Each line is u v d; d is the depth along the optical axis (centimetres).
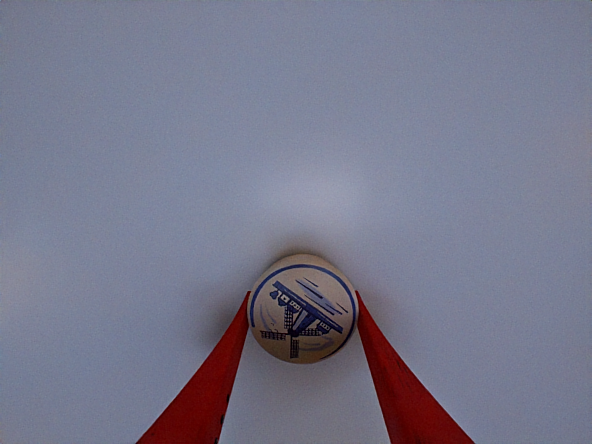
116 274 18.4
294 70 16.5
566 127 16.9
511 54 16.3
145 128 17.1
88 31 16.3
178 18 16.1
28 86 16.7
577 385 19.5
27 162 17.4
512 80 16.5
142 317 18.9
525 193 17.5
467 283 18.4
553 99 16.7
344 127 17.0
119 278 18.5
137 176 17.5
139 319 18.9
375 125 17.0
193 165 17.4
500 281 18.4
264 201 17.7
